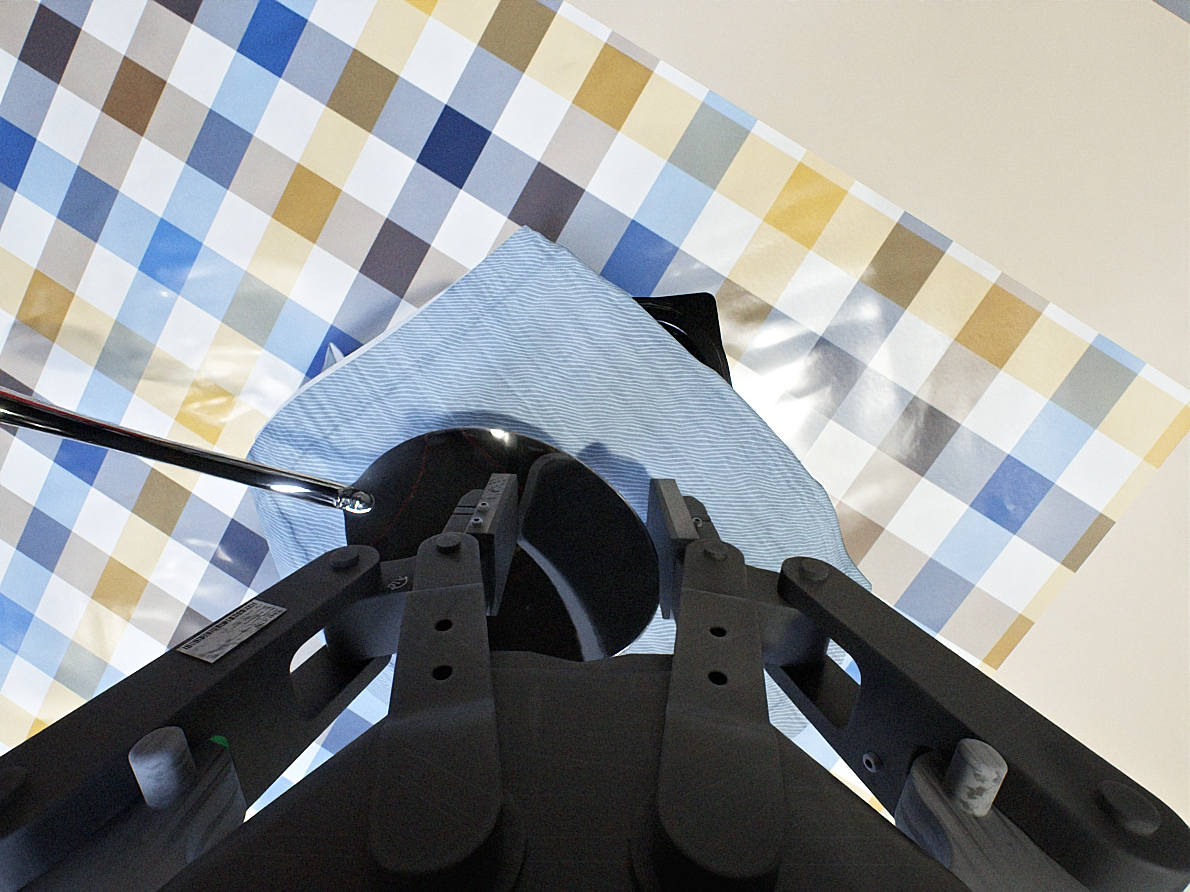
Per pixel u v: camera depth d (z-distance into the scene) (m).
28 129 0.277
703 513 0.128
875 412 0.258
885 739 0.074
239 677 0.067
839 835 0.050
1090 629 0.263
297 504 0.213
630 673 0.070
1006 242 0.245
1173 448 0.249
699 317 0.215
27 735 0.323
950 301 0.249
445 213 0.264
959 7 0.235
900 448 0.259
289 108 0.264
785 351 0.258
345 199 0.267
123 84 0.270
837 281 0.253
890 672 0.073
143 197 0.276
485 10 0.251
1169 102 0.232
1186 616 0.258
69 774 0.052
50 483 0.301
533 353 0.214
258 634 0.073
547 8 0.249
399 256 0.269
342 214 0.269
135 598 0.305
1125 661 0.263
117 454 0.295
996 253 0.246
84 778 0.051
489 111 0.257
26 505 0.304
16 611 0.313
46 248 0.284
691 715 0.055
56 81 0.273
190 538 0.298
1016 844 0.056
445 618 0.071
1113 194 0.239
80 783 0.051
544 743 0.059
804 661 0.095
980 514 0.260
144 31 0.266
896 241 0.248
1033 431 0.253
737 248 0.255
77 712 0.059
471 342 0.216
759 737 0.052
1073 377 0.249
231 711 0.067
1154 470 0.251
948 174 0.244
